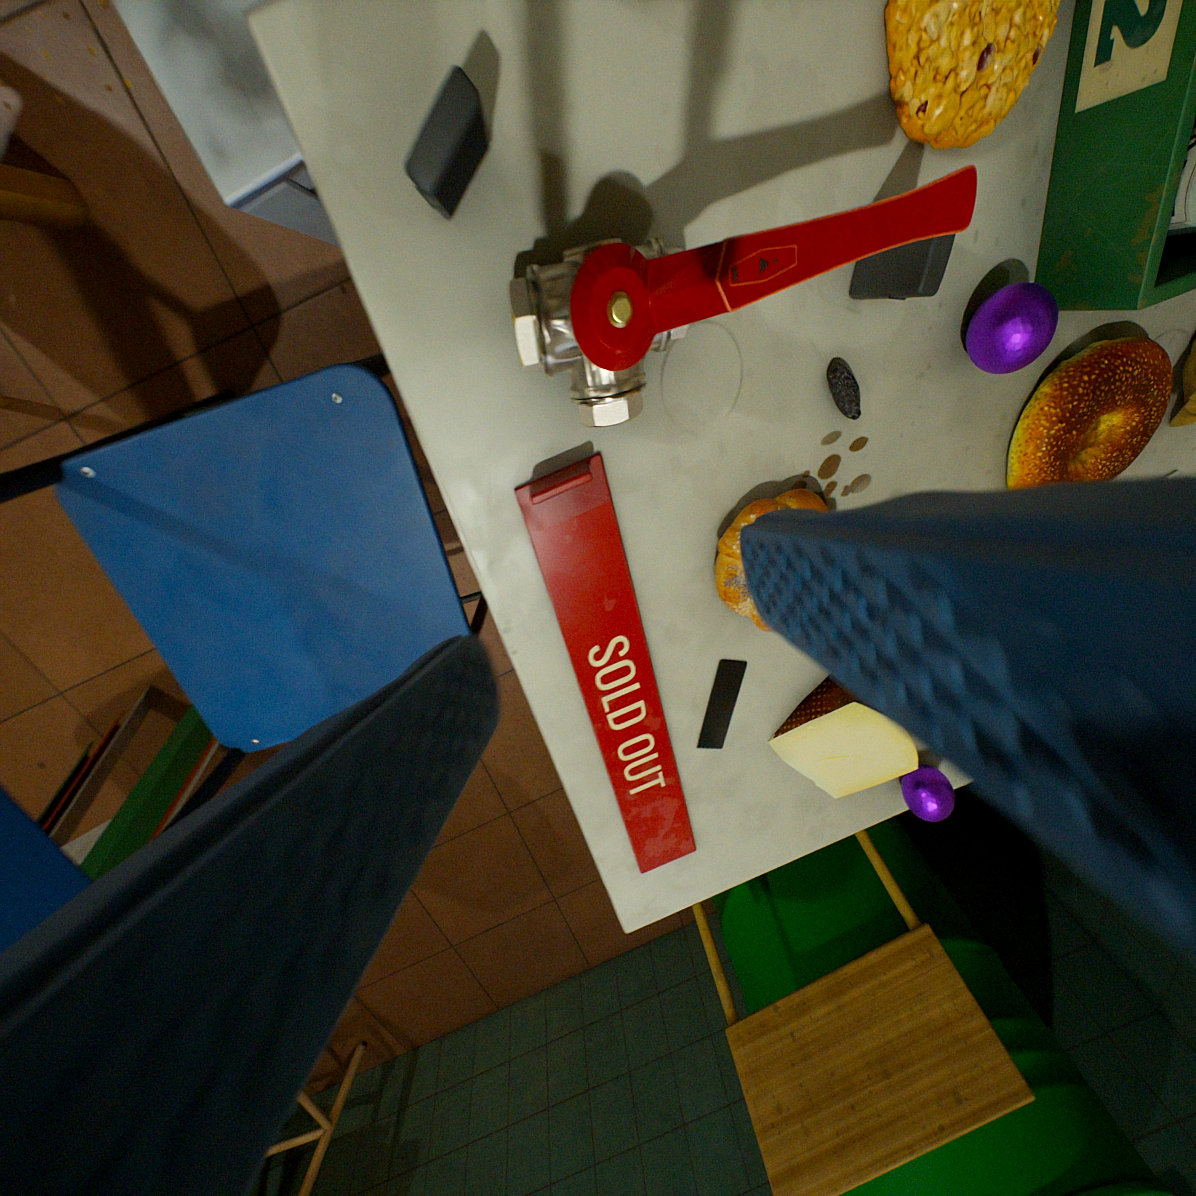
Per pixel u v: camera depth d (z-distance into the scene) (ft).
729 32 0.731
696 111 0.761
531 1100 5.060
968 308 0.956
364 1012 5.434
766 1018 2.544
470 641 0.293
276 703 2.110
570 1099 4.947
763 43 0.742
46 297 2.595
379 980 5.261
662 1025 5.134
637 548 1.041
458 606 2.075
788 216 0.840
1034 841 4.803
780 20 0.735
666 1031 5.082
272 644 2.002
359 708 0.190
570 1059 5.205
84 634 3.314
